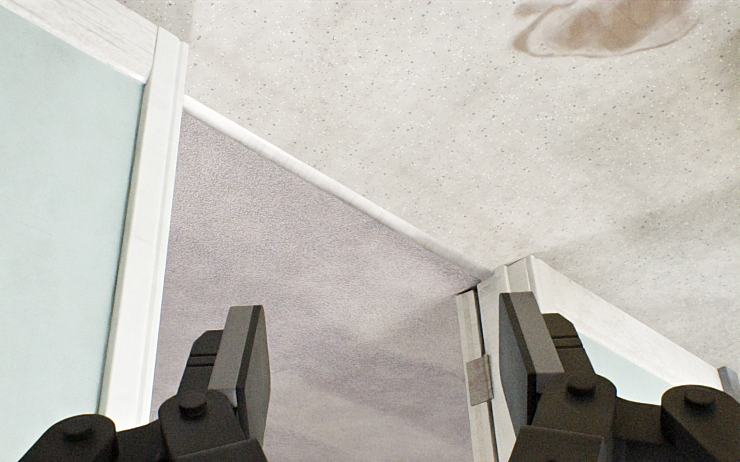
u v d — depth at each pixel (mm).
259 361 197
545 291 2022
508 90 1659
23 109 1267
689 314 2272
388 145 1761
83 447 157
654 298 2210
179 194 1853
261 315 204
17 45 1311
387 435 2745
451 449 2836
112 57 1420
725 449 147
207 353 194
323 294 2149
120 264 1259
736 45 1593
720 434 151
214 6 1491
